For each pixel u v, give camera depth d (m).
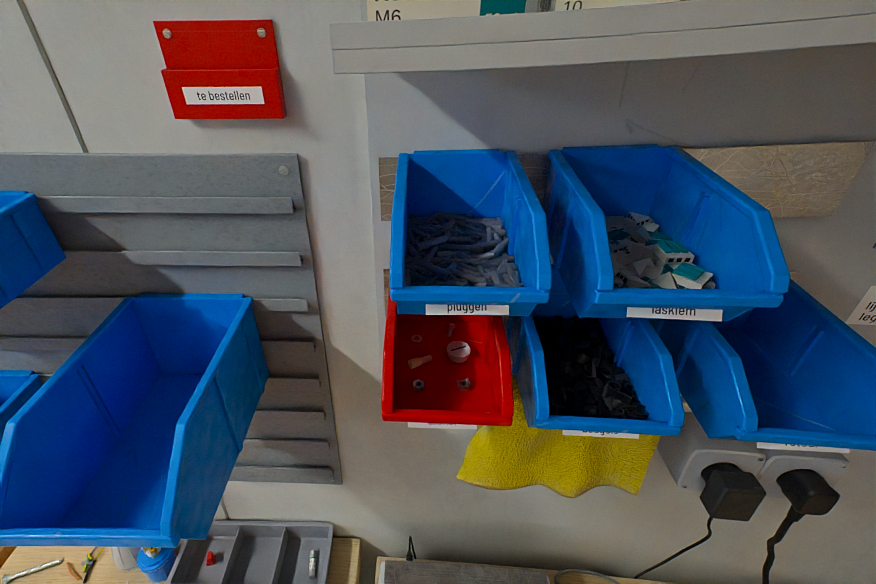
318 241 0.490
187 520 0.388
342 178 0.449
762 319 0.451
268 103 0.402
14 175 0.469
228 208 0.459
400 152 0.417
